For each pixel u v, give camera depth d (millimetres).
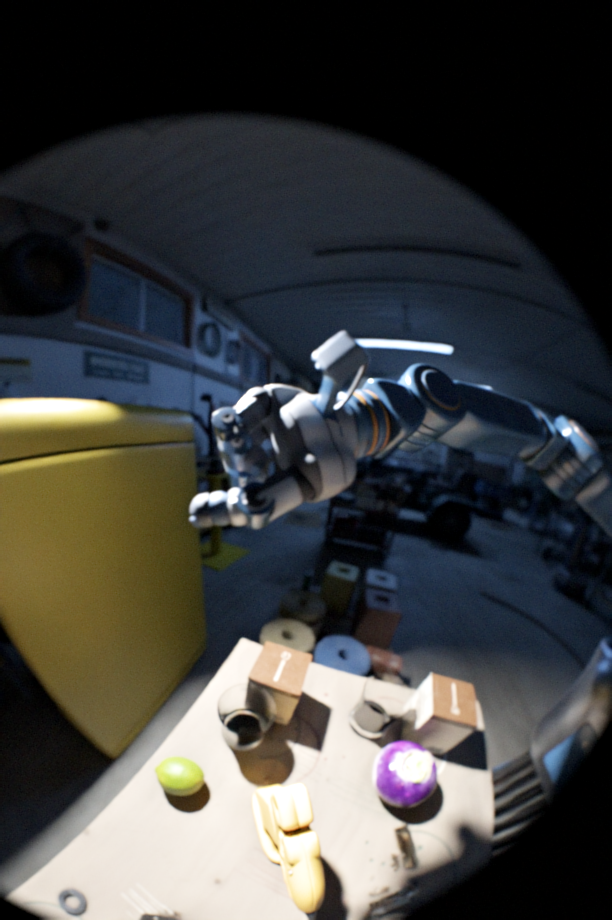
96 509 574
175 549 923
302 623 1118
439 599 1614
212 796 223
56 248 837
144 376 2186
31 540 427
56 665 494
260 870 124
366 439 158
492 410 142
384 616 1058
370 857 112
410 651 1185
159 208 1023
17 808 392
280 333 4027
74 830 395
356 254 1478
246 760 276
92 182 561
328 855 130
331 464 146
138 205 939
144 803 206
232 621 1576
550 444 133
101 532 600
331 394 129
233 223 1281
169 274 1928
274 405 168
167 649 964
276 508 156
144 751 759
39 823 374
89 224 975
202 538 2921
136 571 744
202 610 1213
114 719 692
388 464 4700
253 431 193
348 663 818
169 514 856
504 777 178
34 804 436
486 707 687
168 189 808
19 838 286
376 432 156
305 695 381
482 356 2642
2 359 1057
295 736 308
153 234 1371
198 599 1155
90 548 574
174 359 2420
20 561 408
